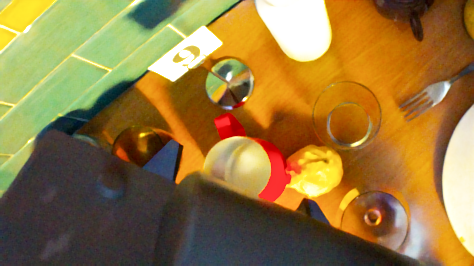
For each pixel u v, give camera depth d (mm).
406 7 592
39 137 711
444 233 618
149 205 105
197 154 707
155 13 612
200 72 716
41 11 469
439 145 629
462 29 632
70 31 532
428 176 630
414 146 637
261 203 86
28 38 493
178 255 71
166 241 85
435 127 632
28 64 534
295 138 676
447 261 614
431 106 633
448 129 628
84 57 599
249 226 78
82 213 93
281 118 683
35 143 719
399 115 645
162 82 729
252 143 689
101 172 107
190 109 715
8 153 688
